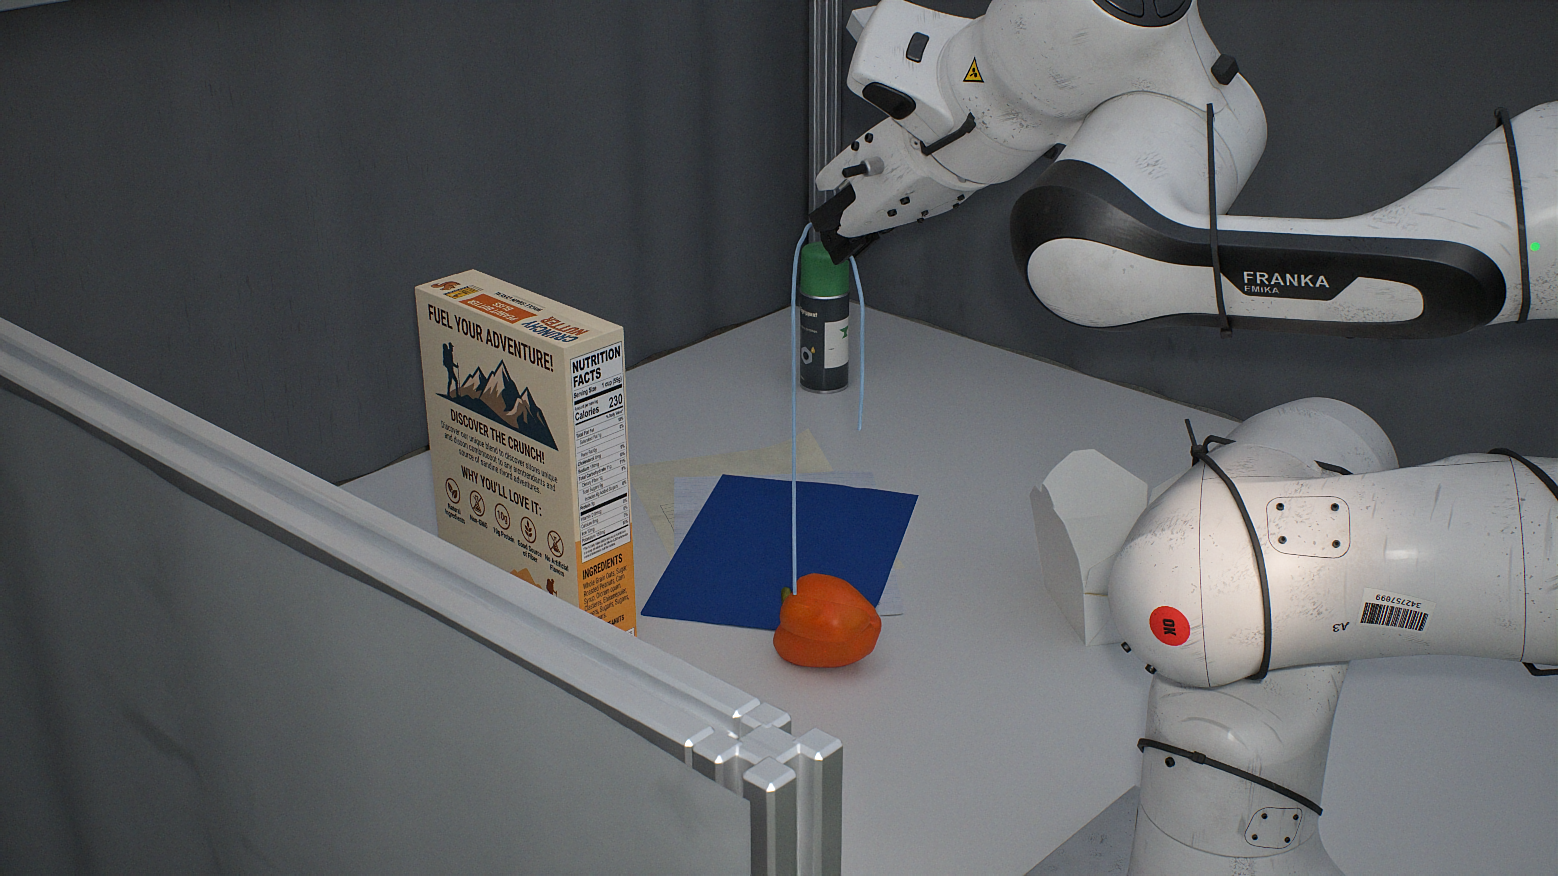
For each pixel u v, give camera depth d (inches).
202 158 66.56
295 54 68.27
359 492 74.64
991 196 86.28
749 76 86.85
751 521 72.10
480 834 22.44
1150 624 38.60
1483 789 56.10
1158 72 39.15
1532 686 61.34
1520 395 72.03
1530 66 67.52
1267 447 41.21
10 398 27.66
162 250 66.37
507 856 22.16
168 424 26.75
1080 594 62.73
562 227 81.11
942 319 90.88
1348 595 38.04
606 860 20.64
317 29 68.57
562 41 77.88
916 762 57.45
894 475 75.97
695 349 88.54
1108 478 66.97
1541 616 36.63
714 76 85.40
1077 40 38.47
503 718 21.19
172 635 26.46
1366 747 58.14
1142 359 83.76
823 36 88.35
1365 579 37.94
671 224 86.01
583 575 60.74
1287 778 42.54
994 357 87.55
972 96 41.45
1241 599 37.72
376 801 23.83
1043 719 59.61
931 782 56.49
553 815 21.13
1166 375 82.90
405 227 74.55
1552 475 37.26
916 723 59.41
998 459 77.34
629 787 19.80
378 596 22.19
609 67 80.05
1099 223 37.76
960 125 42.09
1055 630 64.68
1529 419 71.97
